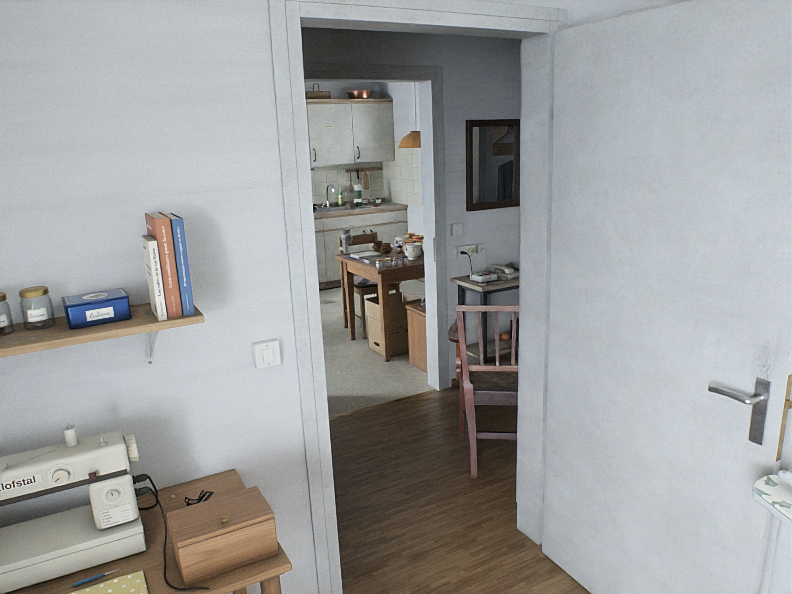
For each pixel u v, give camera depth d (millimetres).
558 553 2418
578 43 1924
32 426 1528
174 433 1716
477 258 4146
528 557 2500
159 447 1703
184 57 1532
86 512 1479
